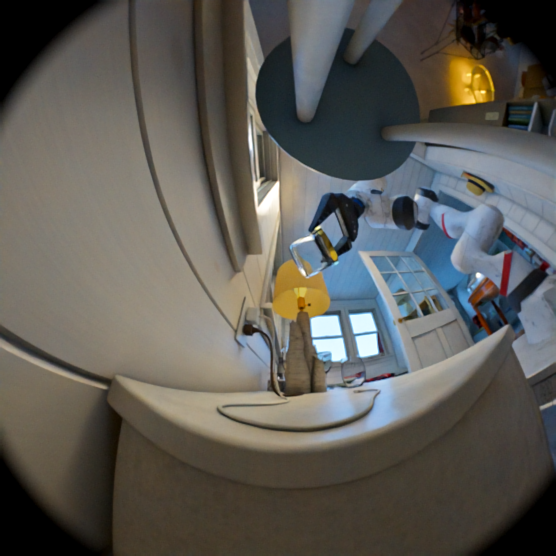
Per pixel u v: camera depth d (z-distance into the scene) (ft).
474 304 1.702
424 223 1.295
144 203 0.197
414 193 3.521
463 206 2.837
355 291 8.372
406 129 0.241
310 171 3.733
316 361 1.225
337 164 0.620
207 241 0.551
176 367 0.306
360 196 0.862
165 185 0.249
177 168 0.271
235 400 0.381
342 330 7.766
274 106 0.365
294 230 5.498
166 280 0.319
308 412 0.262
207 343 0.525
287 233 5.610
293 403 0.438
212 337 0.576
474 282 1.744
